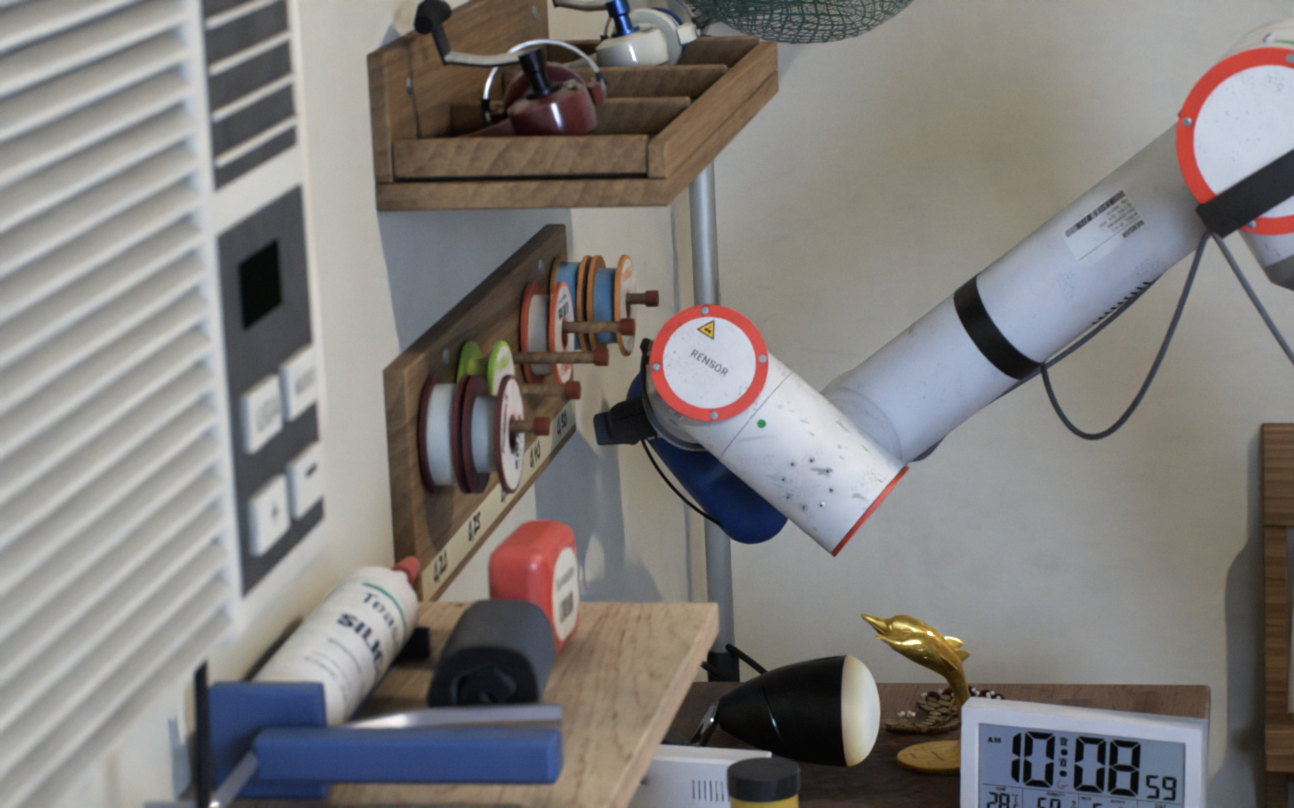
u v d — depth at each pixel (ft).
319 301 6.174
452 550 7.054
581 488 8.603
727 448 7.865
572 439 8.498
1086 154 10.275
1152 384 10.393
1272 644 10.359
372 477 6.626
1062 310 7.930
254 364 4.475
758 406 7.826
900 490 10.591
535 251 7.879
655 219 9.651
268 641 5.939
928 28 10.270
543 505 8.159
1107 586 10.551
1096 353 10.400
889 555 10.641
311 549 4.744
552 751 5.233
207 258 4.303
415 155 6.631
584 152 6.576
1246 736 10.583
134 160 4.022
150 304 4.078
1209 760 10.618
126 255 4.062
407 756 5.264
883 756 8.729
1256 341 10.314
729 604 10.055
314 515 4.748
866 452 7.842
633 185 6.574
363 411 6.564
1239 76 7.165
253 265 4.467
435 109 6.987
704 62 8.001
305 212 4.727
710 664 10.093
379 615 5.869
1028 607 10.605
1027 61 10.244
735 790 6.859
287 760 5.294
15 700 3.644
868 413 8.020
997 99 10.283
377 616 5.860
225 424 4.362
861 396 8.097
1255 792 10.616
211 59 4.309
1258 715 10.562
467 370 7.124
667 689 5.867
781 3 9.185
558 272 8.023
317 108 6.266
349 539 6.459
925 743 8.754
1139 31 10.172
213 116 4.302
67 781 3.801
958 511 10.575
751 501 8.647
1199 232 7.840
